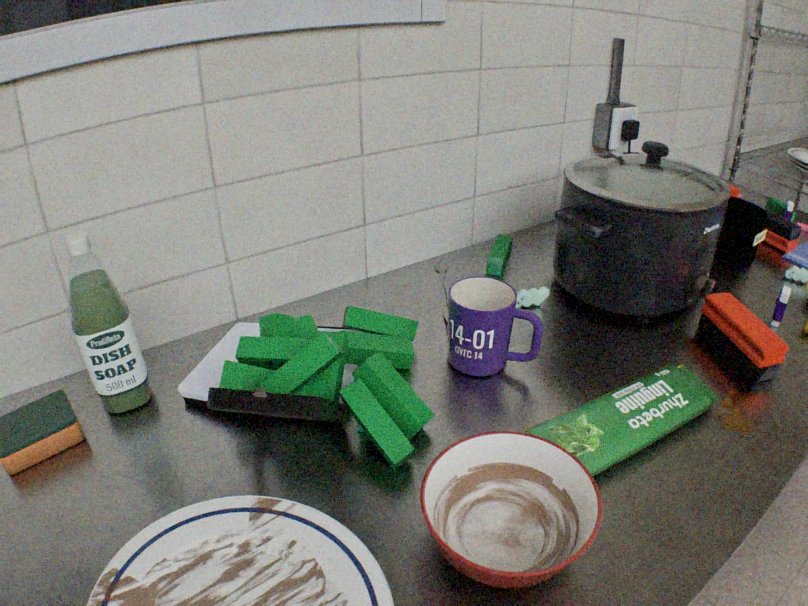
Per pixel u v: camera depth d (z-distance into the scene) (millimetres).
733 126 1383
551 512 459
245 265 742
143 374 592
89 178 572
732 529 434
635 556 425
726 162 1442
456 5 736
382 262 876
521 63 851
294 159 713
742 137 1341
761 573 1217
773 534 1320
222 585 406
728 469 500
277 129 680
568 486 456
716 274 870
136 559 406
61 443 528
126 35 514
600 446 509
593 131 1027
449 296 627
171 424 581
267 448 553
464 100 823
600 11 897
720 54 1191
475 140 870
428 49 746
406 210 856
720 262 909
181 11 535
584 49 916
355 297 816
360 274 862
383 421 521
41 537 432
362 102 731
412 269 890
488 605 397
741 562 1259
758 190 1696
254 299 774
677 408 549
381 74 725
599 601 391
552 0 825
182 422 584
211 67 596
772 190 1792
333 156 743
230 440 562
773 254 943
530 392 625
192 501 489
